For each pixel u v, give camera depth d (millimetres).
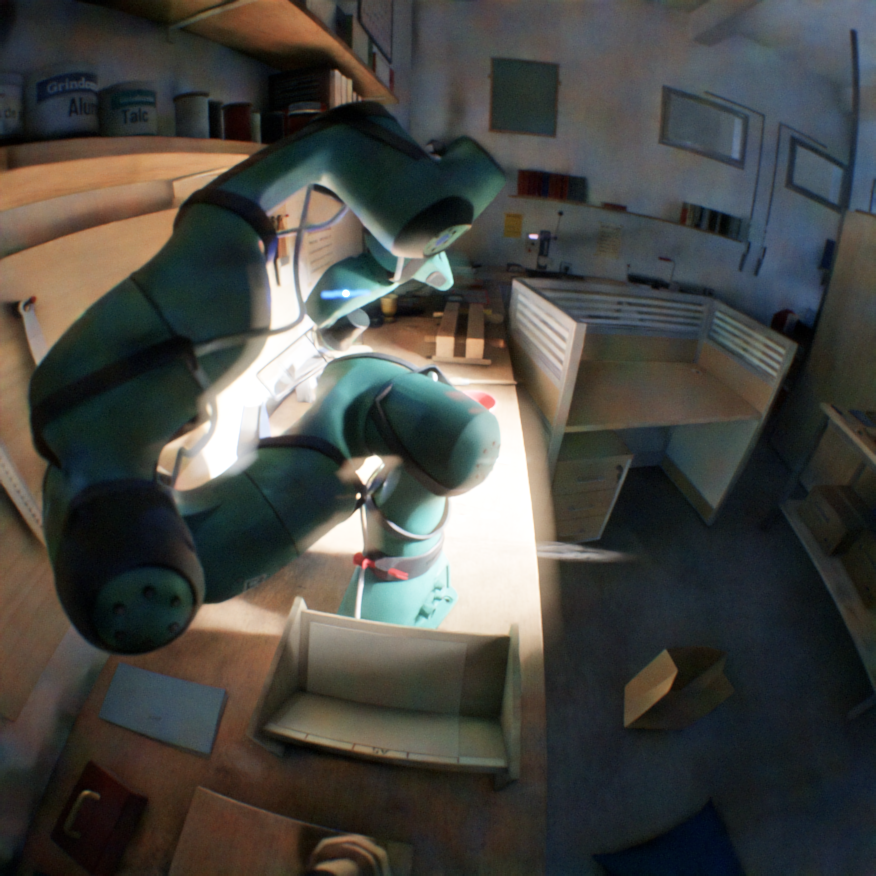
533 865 292
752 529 1874
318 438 360
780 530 1844
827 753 765
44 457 183
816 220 2307
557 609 1567
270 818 313
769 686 1110
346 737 370
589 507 1637
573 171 2650
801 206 2289
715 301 1715
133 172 353
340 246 1549
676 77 1979
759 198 2388
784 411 2415
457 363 1408
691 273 2941
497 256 3158
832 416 1337
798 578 1540
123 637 172
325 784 382
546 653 1399
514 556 713
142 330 187
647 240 2863
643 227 2807
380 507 488
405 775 400
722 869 513
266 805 346
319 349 586
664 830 761
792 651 1211
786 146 2019
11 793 201
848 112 1469
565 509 1646
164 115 471
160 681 461
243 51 572
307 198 360
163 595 190
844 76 1199
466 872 291
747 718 1025
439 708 457
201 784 351
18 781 223
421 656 472
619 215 2790
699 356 1907
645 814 827
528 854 306
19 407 329
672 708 976
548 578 1705
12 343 305
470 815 355
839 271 1673
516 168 2708
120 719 392
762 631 1336
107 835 223
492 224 3005
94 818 234
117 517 179
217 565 289
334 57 709
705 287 2932
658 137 2334
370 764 411
